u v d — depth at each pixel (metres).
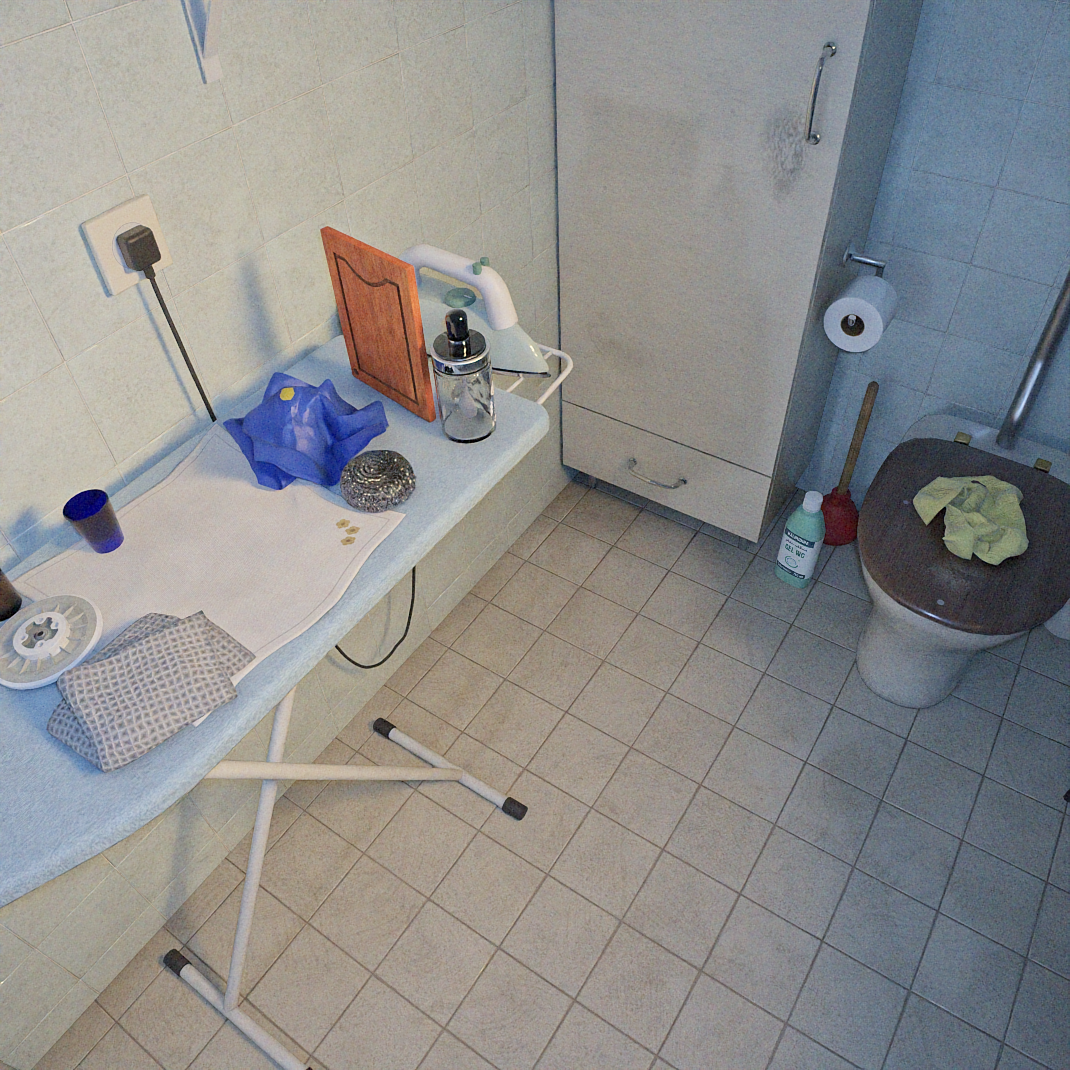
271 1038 1.297
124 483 1.036
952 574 1.352
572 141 1.508
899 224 1.595
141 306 0.960
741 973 1.357
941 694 1.667
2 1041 1.210
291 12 0.970
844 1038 1.281
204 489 0.949
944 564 1.367
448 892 1.473
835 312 1.495
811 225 1.355
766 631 1.840
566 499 2.156
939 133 1.453
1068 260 1.460
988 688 1.711
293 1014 1.340
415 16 1.134
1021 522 1.399
